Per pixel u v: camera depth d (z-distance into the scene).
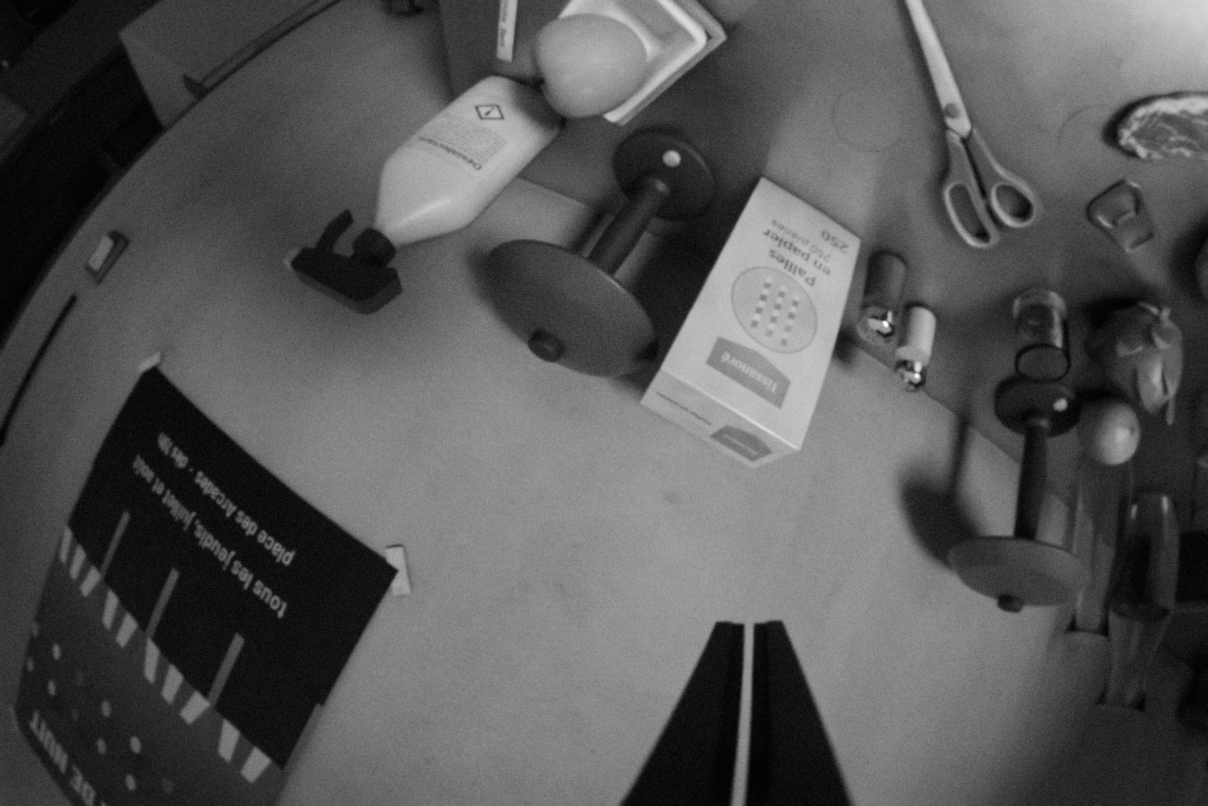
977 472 0.427
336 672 0.328
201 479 0.367
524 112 0.356
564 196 0.494
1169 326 0.156
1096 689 0.341
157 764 0.267
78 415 0.372
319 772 0.299
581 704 0.341
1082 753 0.310
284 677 0.321
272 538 0.358
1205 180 0.089
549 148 0.432
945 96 0.192
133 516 0.346
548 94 0.274
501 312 0.348
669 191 0.378
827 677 0.355
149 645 0.309
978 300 0.310
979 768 0.319
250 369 0.408
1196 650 0.277
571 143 0.413
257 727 0.302
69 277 0.432
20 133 0.510
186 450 0.374
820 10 0.196
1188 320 0.158
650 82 0.268
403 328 0.431
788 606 0.375
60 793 0.212
